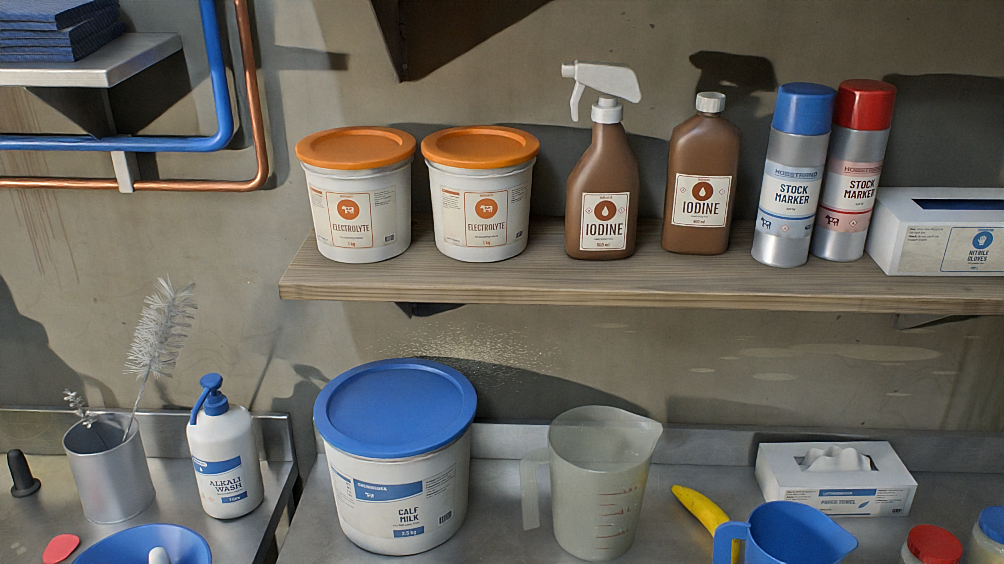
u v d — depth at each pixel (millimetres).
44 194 1169
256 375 1297
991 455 1289
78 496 1284
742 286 963
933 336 1215
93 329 1270
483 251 1006
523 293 960
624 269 1001
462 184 964
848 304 949
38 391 1330
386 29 953
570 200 991
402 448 1053
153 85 1090
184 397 1323
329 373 1290
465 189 967
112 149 1098
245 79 1056
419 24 1040
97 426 1260
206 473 1198
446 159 950
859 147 954
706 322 1220
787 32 1025
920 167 1098
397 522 1115
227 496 1217
